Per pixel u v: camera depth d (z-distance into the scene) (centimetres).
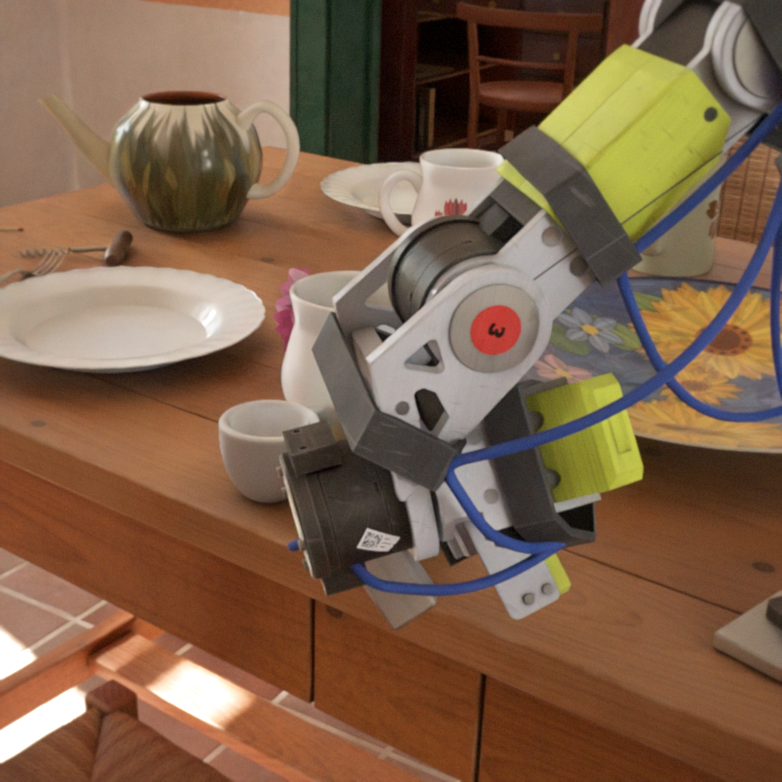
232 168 134.9
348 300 55.7
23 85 351.6
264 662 89.4
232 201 137.4
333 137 324.5
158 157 132.5
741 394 98.0
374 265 55.5
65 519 98.7
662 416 93.7
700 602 72.9
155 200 134.7
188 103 143.6
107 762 106.6
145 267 118.3
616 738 72.5
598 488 51.9
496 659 70.1
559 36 435.5
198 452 88.8
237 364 104.0
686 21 51.4
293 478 53.4
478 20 390.9
